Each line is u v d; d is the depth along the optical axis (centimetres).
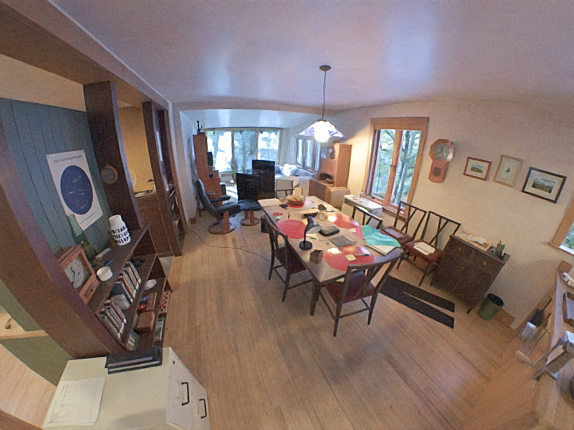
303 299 204.3
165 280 183.7
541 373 39.0
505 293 146.5
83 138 95.8
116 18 52.4
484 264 145.8
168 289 194.6
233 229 350.1
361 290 145.1
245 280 229.7
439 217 220.9
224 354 140.0
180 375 78.3
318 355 143.4
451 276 185.0
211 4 61.5
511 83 86.4
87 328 57.8
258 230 356.0
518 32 41.2
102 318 70.2
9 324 44.6
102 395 48.8
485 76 93.8
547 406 27.1
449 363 121.0
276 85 217.9
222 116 401.7
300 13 73.3
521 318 127.1
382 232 261.4
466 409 84.0
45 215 63.1
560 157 86.7
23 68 51.5
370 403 104.0
